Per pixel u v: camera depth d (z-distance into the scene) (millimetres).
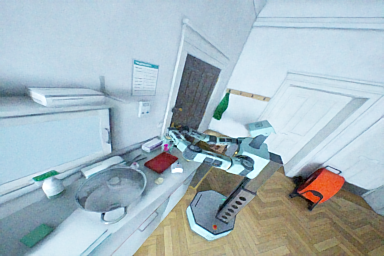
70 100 504
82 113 704
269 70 2130
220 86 2313
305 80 1938
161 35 865
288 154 2759
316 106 2270
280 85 2128
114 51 693
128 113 984
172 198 1088
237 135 2799
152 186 886
